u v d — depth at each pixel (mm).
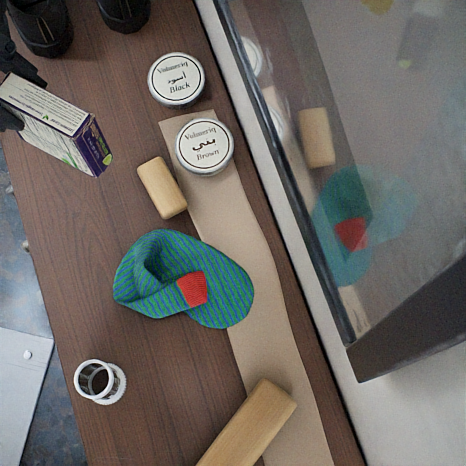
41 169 933
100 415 849
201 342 871
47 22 908
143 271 845
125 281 890
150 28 987
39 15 889
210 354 867
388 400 618
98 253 902
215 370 862
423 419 524
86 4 997
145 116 951
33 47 955
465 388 410
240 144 940
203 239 904
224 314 874
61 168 933
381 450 725
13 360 1766
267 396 817
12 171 932
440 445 501
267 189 911
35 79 602
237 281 886
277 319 876
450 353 416
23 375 1756
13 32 987
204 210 915
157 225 911
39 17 960
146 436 842
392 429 640
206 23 966
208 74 967
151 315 868
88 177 929
